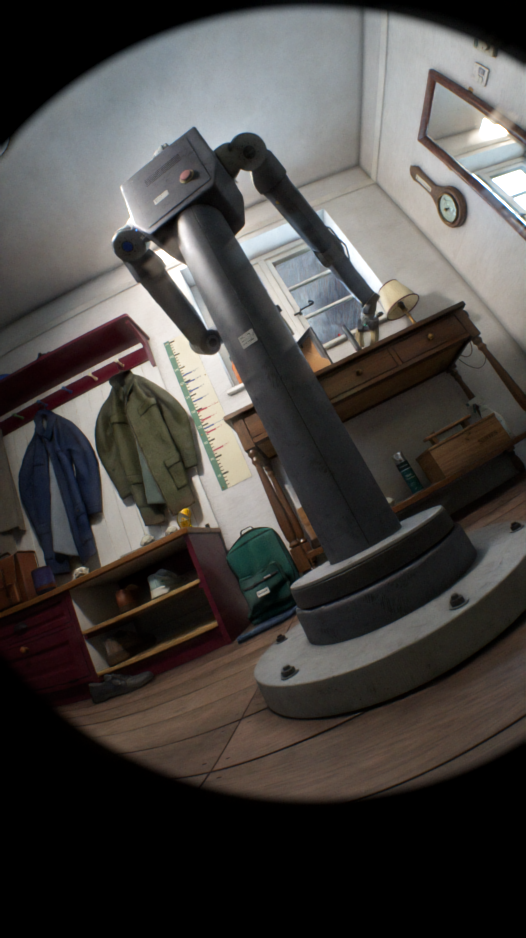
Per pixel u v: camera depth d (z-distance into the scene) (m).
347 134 2.279
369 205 2.392
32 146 1.455
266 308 0.766
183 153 0.933
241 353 0.732
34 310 2.300
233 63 1.593
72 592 1.292
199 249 0.828
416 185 2.079
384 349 1.524
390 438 1.808
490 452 1.420
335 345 2.020
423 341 1.523
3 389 1.844
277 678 0.445
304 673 0.418
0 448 1.852
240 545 1.462
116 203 1.981
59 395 2.004
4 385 1.824
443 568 0.483
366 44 1.721
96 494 1.734
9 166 1.465
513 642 0.330
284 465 0.674
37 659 1.183
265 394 0.691
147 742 0.491
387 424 1.835
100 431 1.824
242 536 1.489
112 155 1.731
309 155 2.306
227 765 0.335
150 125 1.693
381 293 1.908
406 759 0.233
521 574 0.401
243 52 1.559
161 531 1.710
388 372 1.485
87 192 1.834
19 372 1.809
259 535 1.473
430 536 0.513
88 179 1.775
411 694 0.337
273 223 2.391
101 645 1.279
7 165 1.453
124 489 1.738
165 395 1.861
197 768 0.346
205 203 0.893
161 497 1.673
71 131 1.510
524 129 1.237
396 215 2.342
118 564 1.283
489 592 0.376
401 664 0.349
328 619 0.488
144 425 1.826
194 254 0.836
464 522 1.221
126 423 1.865
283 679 0.426
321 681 0.374
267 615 1.337
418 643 0.353
